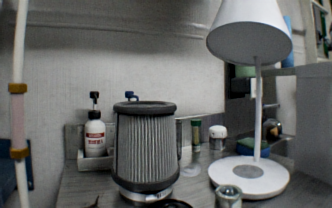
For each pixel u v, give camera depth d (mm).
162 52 626
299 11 1053
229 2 359
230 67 725
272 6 318
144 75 595
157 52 619
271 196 273
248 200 286
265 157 454
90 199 305
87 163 419
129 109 306
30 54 466
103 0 561
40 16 483
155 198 290
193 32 680
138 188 284
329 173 265
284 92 899
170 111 322
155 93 605
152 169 296
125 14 586
